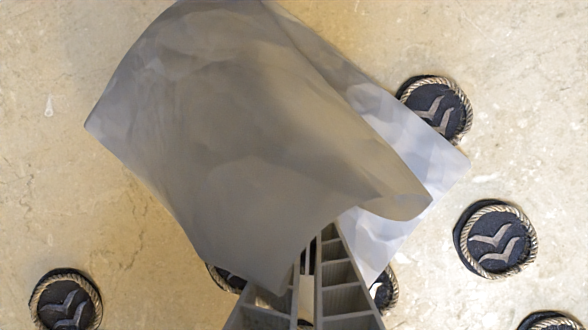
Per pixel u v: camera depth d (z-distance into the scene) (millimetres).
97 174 190
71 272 190
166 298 190
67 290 190
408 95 181
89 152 190
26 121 191
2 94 191
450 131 181
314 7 184
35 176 191
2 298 193
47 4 189
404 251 185
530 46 180
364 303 93
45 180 191
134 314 191
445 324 184
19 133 191
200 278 189
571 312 182
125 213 190
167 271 190
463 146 183
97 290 190
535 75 181
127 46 188
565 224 181
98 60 189
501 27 181
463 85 182
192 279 189
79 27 189
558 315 180
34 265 192
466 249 178
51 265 192
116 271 191
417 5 182
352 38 184
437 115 181
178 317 190
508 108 181
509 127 181
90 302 190
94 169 190
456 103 181
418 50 183
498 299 183
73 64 190
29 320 193
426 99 181
